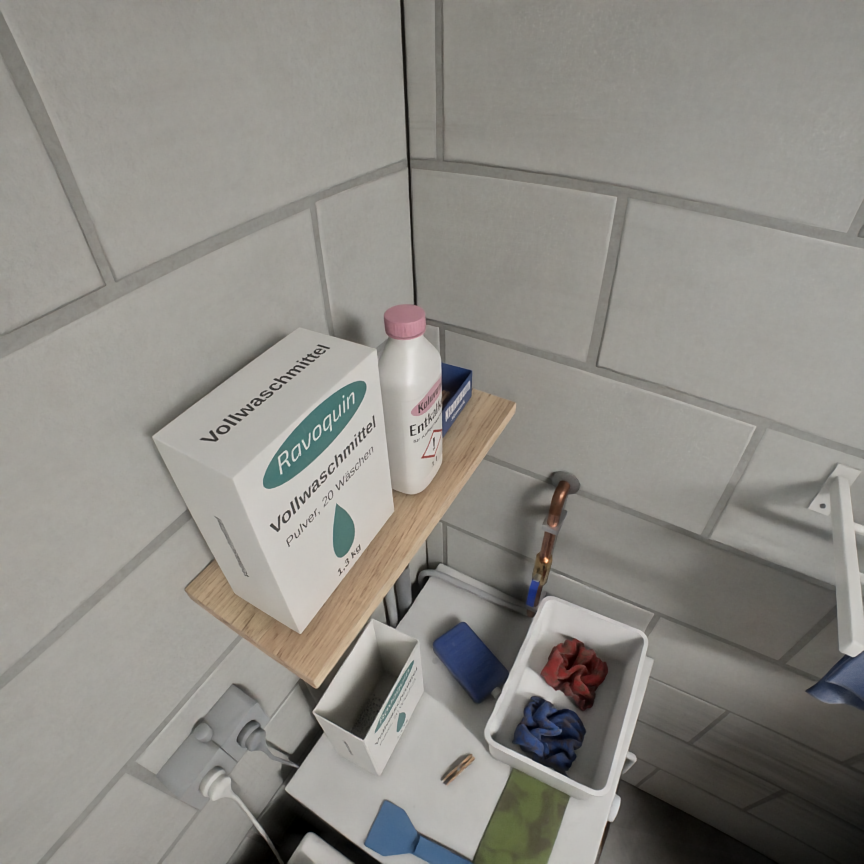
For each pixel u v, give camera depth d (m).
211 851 0.762
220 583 0.545
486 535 1.083
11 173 0.284
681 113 0.471
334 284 0.616
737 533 0.737
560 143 0.552
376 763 0.811
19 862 0.442
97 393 0.386
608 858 1.359
